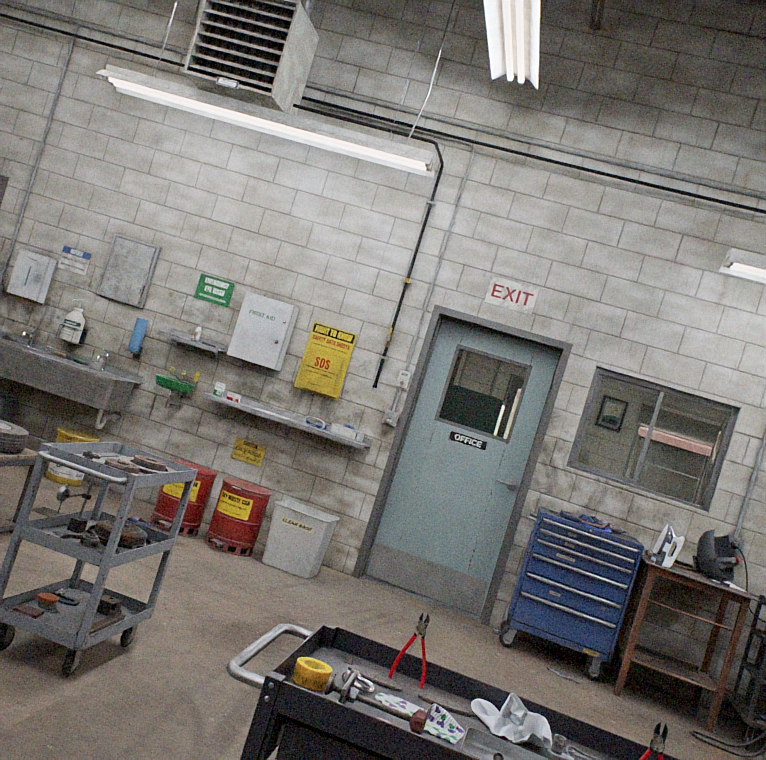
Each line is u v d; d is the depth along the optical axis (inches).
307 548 240.55
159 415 276.28
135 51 280.54
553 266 257.50
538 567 233.87
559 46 261.22
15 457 190.36
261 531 268.08
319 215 271.12
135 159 283.02
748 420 245.55
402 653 72.82
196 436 273.73
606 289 254.42
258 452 269.62
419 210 265.60
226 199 276.79
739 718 241.48
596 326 254.26
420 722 62.00
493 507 262.15
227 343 273.80
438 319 264.25
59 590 151.82
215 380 273.79
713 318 248.84
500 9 208.51
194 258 277.45
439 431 266.40
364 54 271.70
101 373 275.98
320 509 265.26
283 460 268.27
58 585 152.89
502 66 239.15
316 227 271.04
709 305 249.27
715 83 252.83
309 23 246.88
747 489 244.54
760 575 242.64
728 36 253.04
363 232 268.27
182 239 278.64
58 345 283.76
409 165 237.76
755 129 250.26
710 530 235.19
